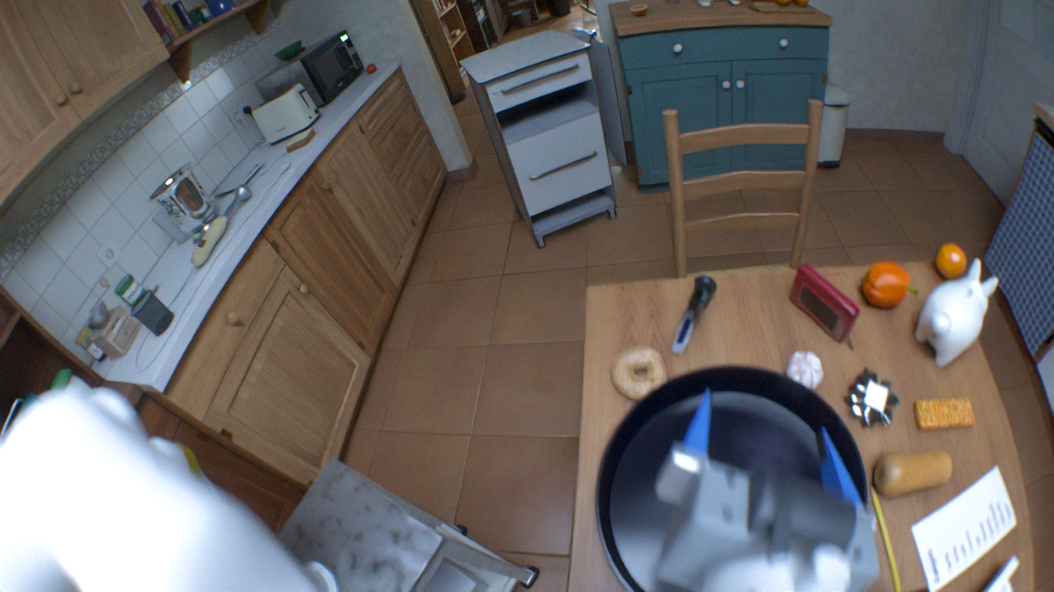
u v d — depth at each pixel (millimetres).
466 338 1816
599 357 682
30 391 775
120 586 85
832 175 1778
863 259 1428
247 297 1157
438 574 922
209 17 1304
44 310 859
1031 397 748
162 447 379
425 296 2067
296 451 1294
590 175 1790
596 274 1829
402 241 2070
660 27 1347
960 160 1529
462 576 905
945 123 1552
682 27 1326
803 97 1428
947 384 431
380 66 2017
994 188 1287
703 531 168
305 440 1337
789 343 585
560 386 1534
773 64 1359
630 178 2199
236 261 1095
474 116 3354
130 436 147
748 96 1508
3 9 356
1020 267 818
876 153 1780
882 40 1385
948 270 502
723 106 1568
